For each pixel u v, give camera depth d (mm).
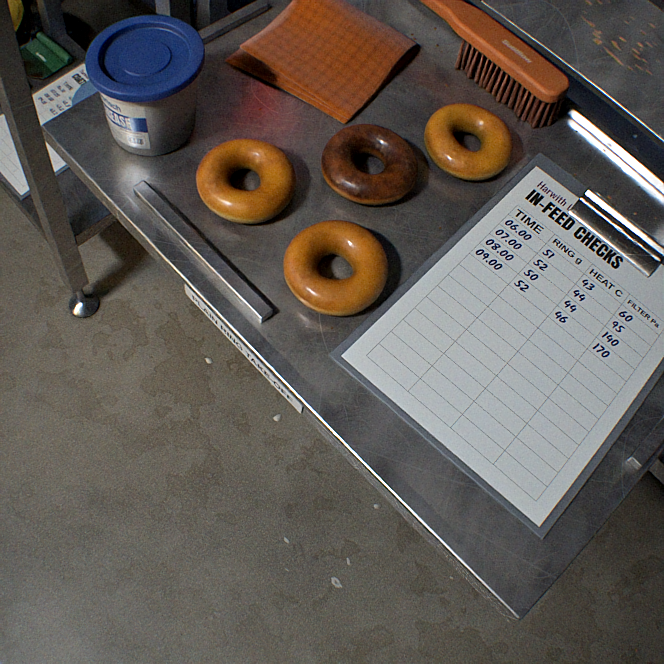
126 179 724
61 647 1300
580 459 633
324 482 1495
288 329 668
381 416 639
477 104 811
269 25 831
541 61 772
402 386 648
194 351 1594
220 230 707
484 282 703
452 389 651
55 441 1477
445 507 609
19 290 1619
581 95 2052
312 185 739
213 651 1329
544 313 694
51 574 1359
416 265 709
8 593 1332
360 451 624
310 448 1524
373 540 1451
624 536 1494
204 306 677
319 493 1484
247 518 1448
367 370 652
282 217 719
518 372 664
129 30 690
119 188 718
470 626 1391
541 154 783
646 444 638
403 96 805
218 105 776
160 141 719
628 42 746
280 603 1381
